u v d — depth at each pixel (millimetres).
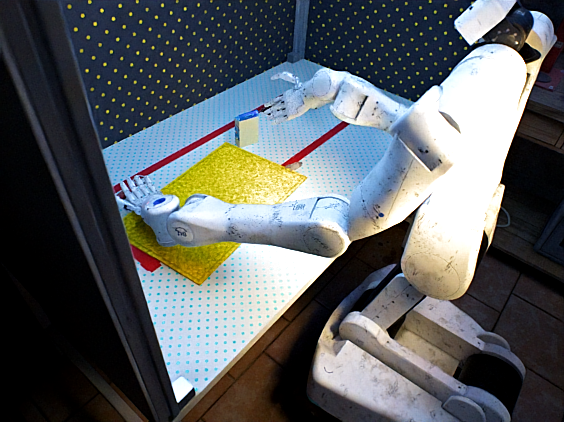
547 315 1833
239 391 1513
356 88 980
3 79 283
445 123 557
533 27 717
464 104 548
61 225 393
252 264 1012
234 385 1527
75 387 1485
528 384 1596
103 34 1131
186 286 954
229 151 1334
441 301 1396
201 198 894
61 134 317
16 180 418
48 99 297
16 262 778
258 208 807
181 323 885
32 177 370
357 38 1668
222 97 1590
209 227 825
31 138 311
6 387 1469
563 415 1523
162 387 659
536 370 1640
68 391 1474
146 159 1285
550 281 1976
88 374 1309
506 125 687
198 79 1489
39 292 790
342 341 1289
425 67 1553
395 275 1077
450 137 557
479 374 1134
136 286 479
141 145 1336
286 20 1721
